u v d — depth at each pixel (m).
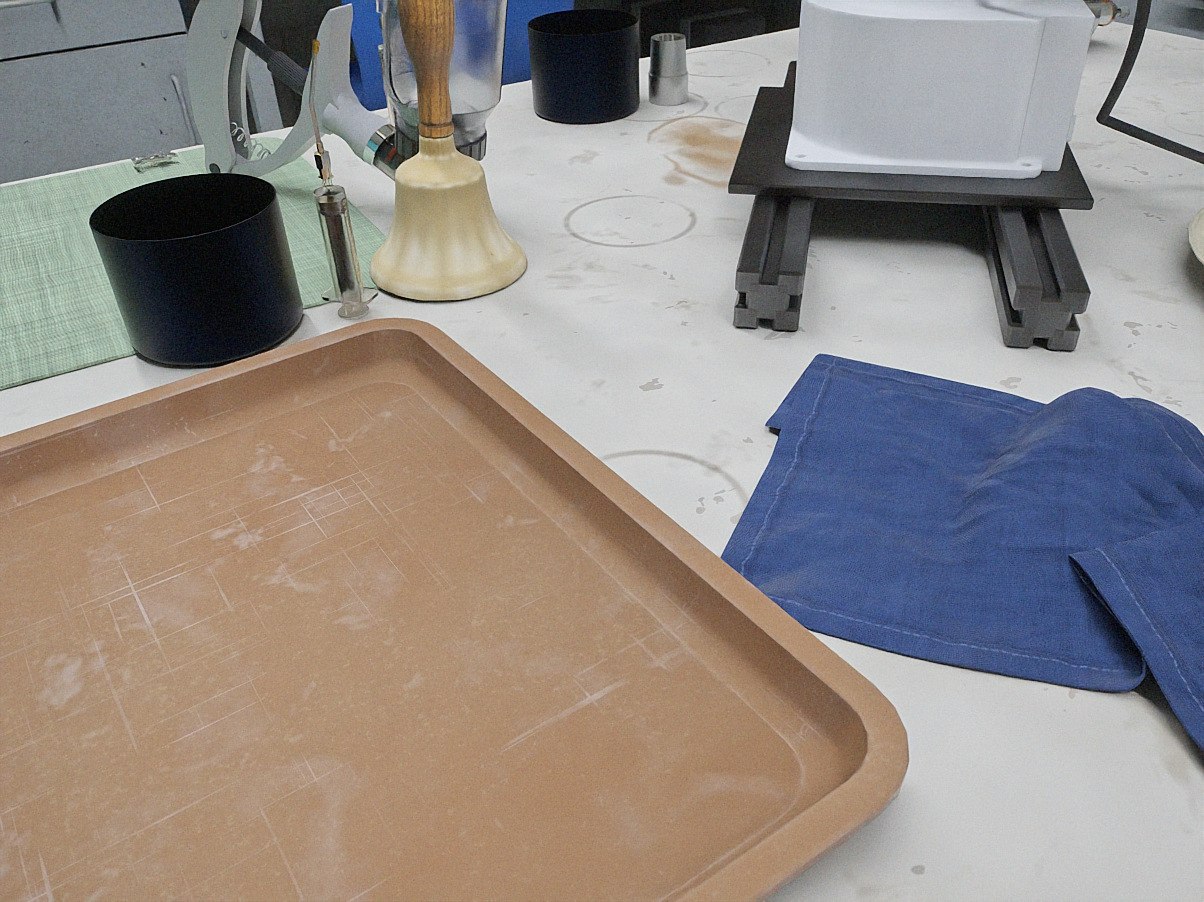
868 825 0.255
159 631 0.316
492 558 0.338
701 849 0.247
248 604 0.324
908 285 0.498
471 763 0.271
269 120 1.704
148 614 0.322
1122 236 0.536
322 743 0.278
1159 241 0.529
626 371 0.440
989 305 0.478
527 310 0.491
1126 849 0.247
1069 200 0.489
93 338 0.478
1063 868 0.243
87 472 0.384
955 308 0.477
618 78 0.711
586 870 0.244
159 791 0.267
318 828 0.256
